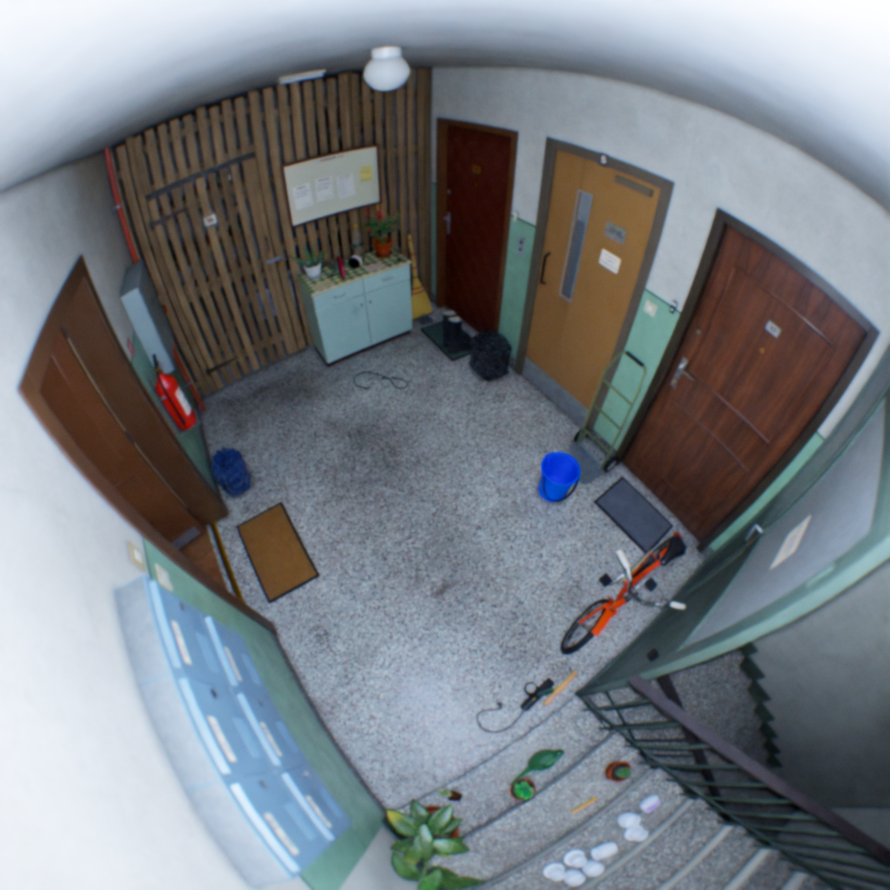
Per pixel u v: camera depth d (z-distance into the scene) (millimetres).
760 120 686
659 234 1801
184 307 2691
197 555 2446
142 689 580
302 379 3548
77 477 757
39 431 599
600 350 2679
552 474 2923
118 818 212
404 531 2659
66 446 723
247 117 3233
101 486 881
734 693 2263
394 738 1825
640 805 1187
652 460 2727
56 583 476
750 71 246
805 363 1415
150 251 2175
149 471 1943
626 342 2408
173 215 2110
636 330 2299
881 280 794
